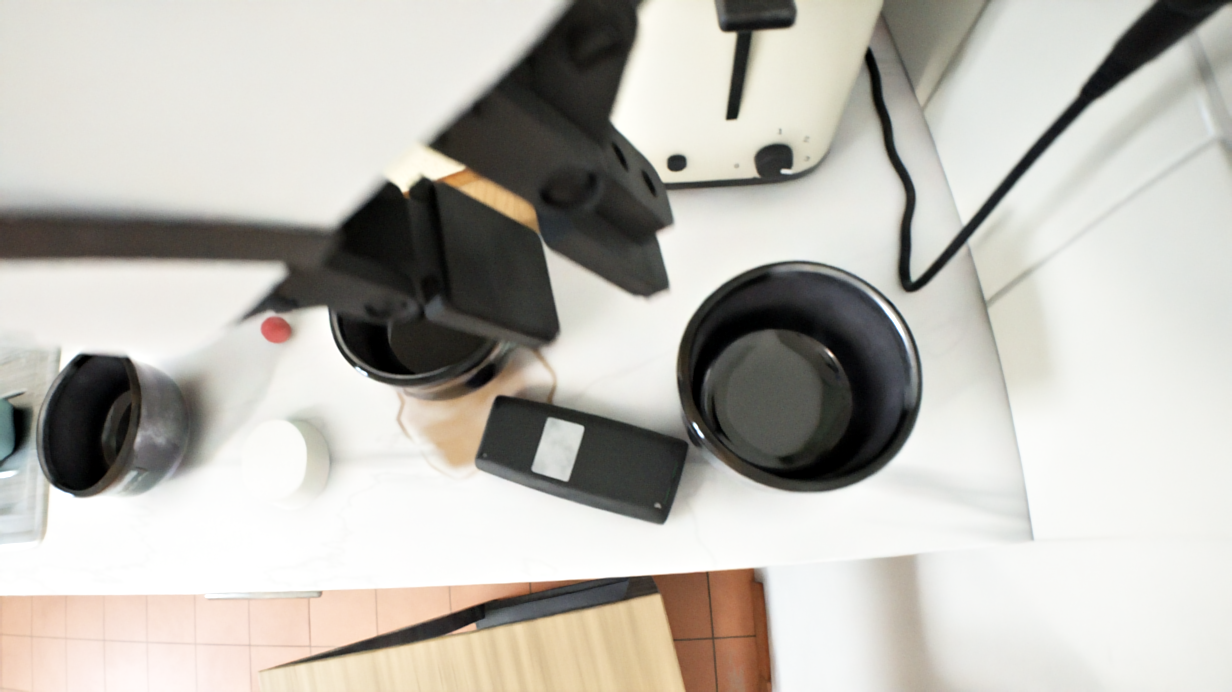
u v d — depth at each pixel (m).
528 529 0.357
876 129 0.324
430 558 0.373
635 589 0.516
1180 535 0.175
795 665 0.844
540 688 0.427
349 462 0.399
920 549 0.290
